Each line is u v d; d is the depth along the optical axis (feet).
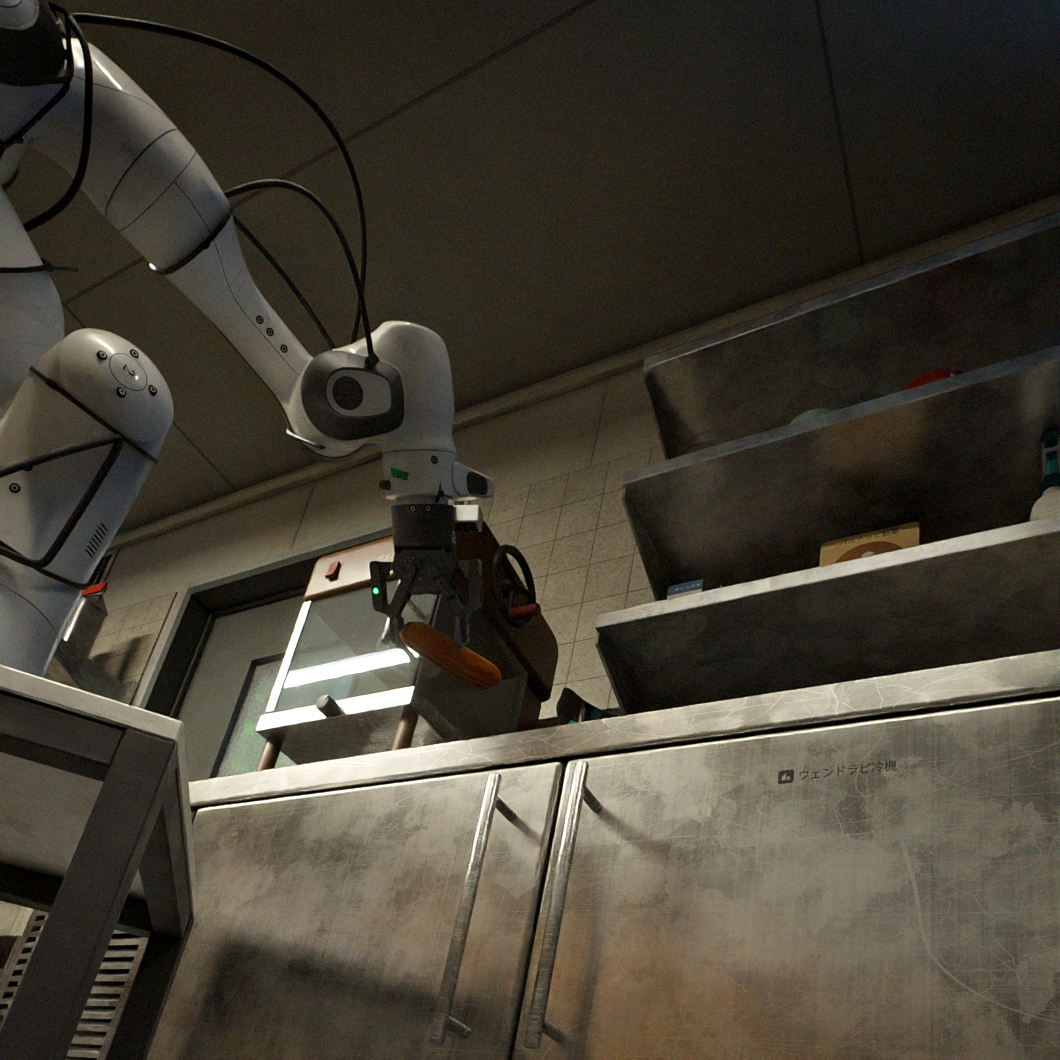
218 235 3.004
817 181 5.729
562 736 2.679
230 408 8.072
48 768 2.103
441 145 5.898
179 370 7.799
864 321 4.782
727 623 4.315
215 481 8.895
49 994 1.652
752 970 2.091
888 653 4.317
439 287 6.757
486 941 2.483
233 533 8.695
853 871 2.081
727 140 5.610
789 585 4.045
